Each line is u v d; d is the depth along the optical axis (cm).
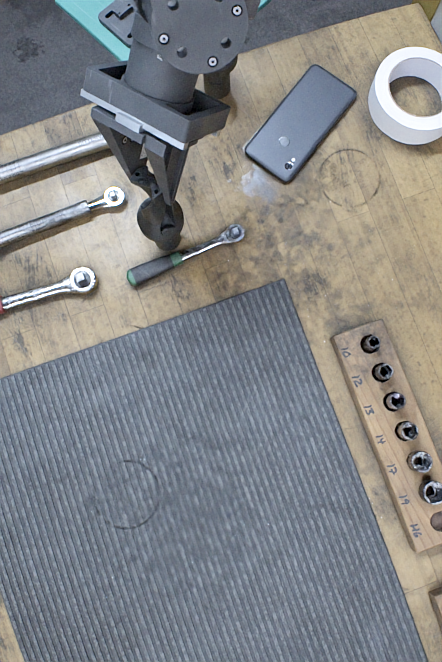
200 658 62.7
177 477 65.3
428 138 69.2
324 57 72.2
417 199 69.6
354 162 70.3
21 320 68.1
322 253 68.8
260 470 65.2
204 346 67.1
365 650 62.5
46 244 69.3
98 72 45.2
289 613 63.2
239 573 63.9
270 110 71.3
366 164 70.2
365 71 71.9
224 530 64.5
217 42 36.1
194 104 49.6
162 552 64.2
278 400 66.3
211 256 68.9
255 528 64.5
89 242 69.3
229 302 67.8
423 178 69.9
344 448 65.4
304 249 68.9
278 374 66.6
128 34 80.7
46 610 63.4
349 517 64.4
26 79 169.2
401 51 68.3
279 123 70.1
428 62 68.4
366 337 65.1
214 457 65.5
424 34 72.5
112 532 64.5
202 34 35.6
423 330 67.5
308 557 63.9
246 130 71.0
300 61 72.1
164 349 67.2
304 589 63.5
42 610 63.5
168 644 62.9
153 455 65.6
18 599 63.7
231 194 69.9
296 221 69.4
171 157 50.9
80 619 63.3
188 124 43.7
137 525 64.6
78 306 68.3
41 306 68.3
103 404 66.3
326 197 69.7
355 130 70.8
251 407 66.2
